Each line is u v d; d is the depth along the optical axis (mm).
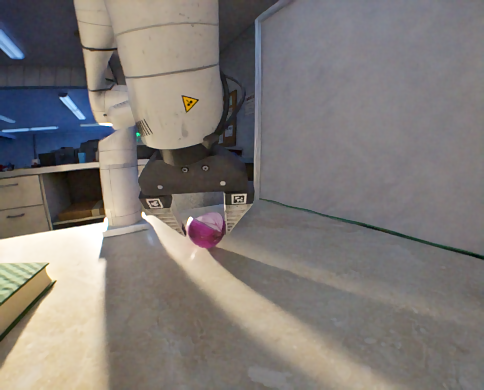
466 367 59
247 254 283
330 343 117
